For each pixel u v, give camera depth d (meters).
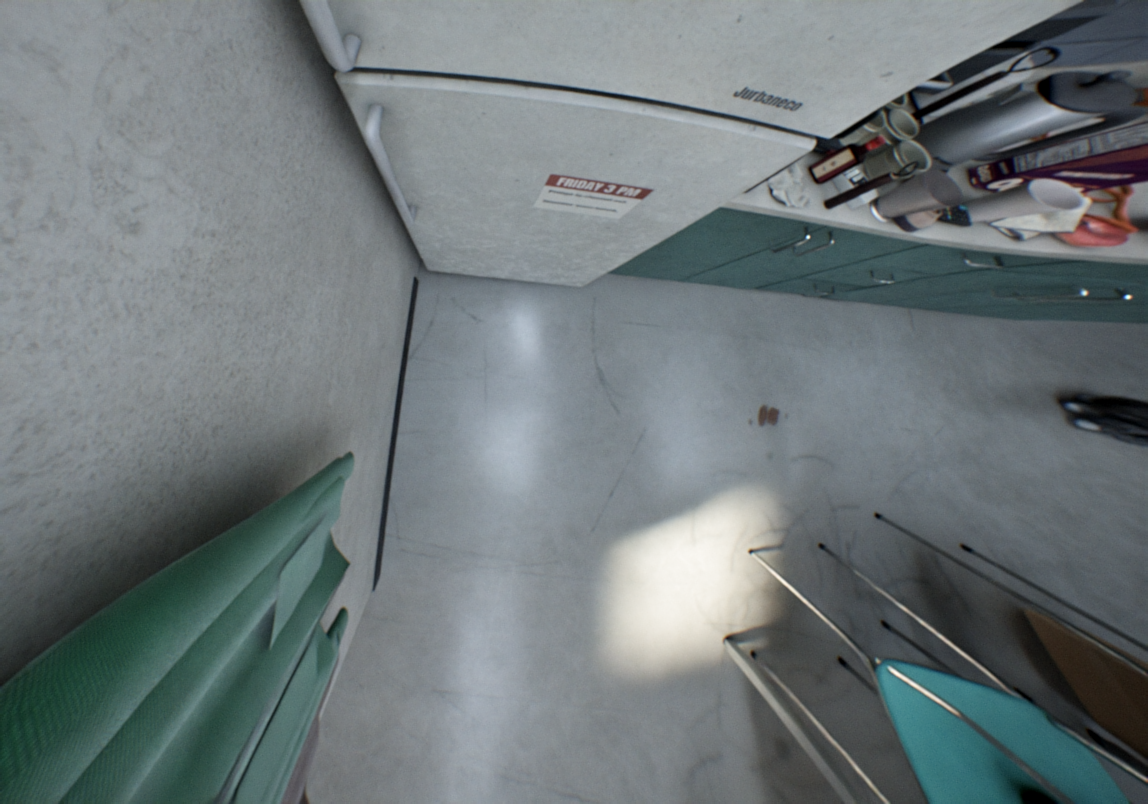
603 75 0.374
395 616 1.213
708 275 1.376
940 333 1.567
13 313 0.154
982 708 0.834
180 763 0.187
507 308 1.567
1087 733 1.179
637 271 1.439
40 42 0.151
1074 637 1.193
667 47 0.322
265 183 0.395
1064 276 0.904
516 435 1.424
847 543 1.290
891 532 1.303
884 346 1.543
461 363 1.499
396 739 1.084
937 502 1.341
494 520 1.330
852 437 1.418
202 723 0.201
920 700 0.828
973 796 0.796
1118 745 1.165
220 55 0.288
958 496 1.350
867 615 1.218
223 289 0.341
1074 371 1.530
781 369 1.509
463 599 1.240
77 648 0.129
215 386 0.336
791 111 0.367
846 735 1.124
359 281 0.788
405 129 0.521
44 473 0.172
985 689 0.845
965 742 0.816
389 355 1.174
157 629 0.155
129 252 0.227
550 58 0.361
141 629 0.148
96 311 0.203
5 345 0.152
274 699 0.260
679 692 1.138
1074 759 0.828
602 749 1.087
